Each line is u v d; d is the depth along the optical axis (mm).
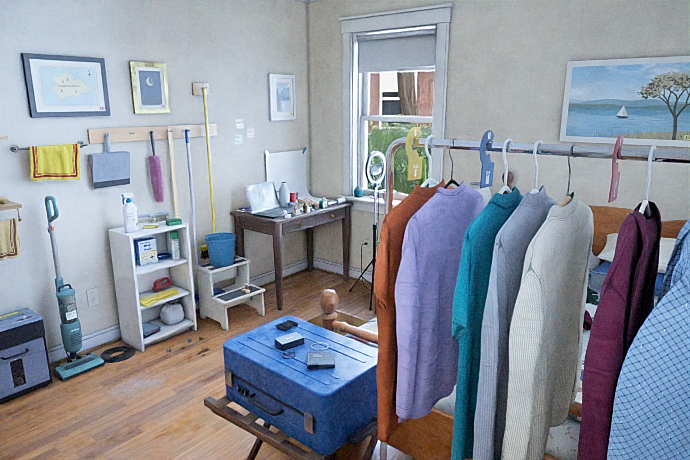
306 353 1827
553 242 1051
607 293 911
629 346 941
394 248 1251
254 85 4113
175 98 3574
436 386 1426
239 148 4092
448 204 1301
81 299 3271
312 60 4517
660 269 2612
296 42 4403
